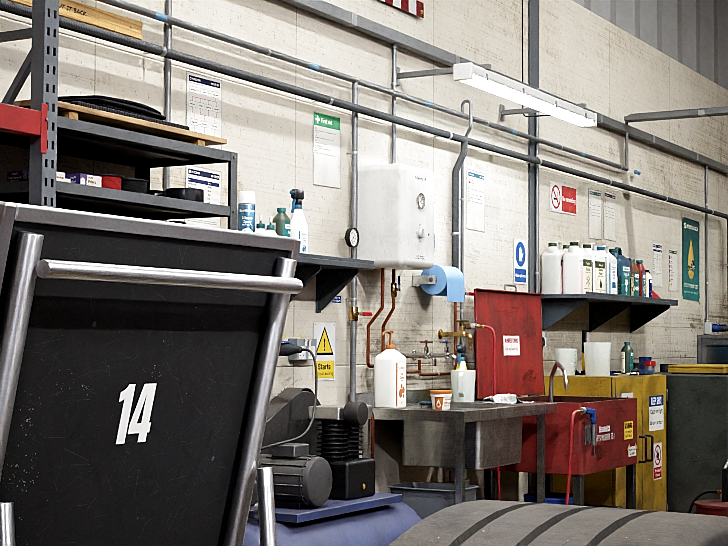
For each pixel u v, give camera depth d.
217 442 1.979
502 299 7.159
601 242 8.696
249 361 2.006
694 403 8.287
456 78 6.067
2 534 1.549
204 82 5.136
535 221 7.750
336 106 5.809
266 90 5.500
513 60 7.581
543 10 7.958
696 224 10.432
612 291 8.110
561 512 1.324
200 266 1.861
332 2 5.946
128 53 4.769
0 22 4.248
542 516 1.306
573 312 8.269
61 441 1.695
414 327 6.532
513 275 7.525
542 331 7.857
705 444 8.243
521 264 7.607
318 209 5.814
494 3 7.380
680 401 8.329
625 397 7.320
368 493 5.390
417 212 6.028
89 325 1.695
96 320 1.704
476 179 7.136
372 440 5.617
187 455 1.924
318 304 5.787
